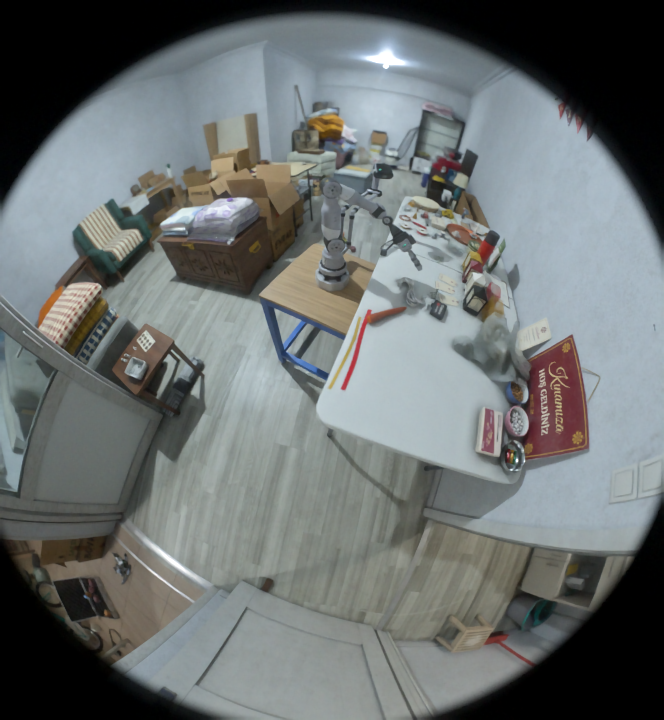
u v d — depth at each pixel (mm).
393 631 729
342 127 2502
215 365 1493
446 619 726
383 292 811
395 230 678
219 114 1645
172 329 1633
